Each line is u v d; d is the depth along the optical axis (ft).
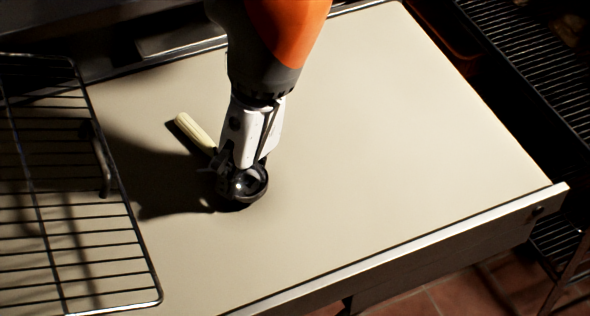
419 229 3.629
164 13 6.278
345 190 3.768
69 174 3.770
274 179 3.798
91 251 3.479
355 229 3.615
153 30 6.132
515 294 6.774
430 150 3.964
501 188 3.814
